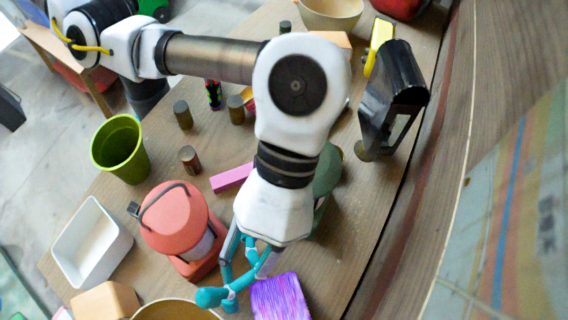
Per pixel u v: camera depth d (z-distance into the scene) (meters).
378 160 0.584
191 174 0.554
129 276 0.457
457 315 0.135
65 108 1.678
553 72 0.141
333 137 0.609
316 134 0.221
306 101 0.211
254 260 0.340
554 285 0.082
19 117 1.566
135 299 0.418
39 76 1.873
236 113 0.583
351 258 0.488
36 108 1.690
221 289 0.289
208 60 0.306
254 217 0.260
